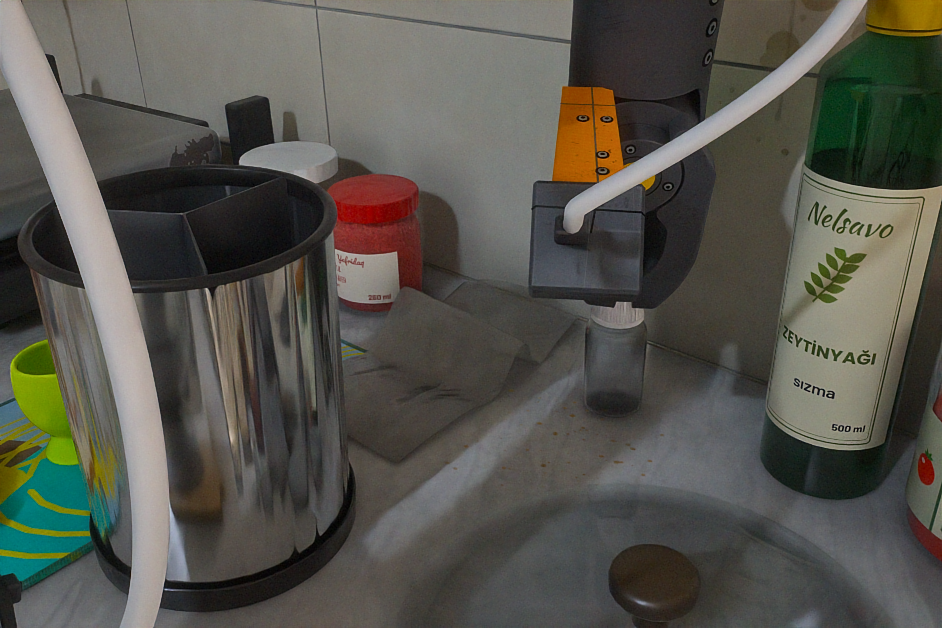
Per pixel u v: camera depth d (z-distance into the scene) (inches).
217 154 30.11
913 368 20.27
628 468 20.03
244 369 14.48
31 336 26.15
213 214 16.03
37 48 5.24
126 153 27.68
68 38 40.42
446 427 21.60
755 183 21.12
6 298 25.43
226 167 17.67
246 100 29.80
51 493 19.54
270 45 31.13
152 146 28.31
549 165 24.99
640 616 13.99
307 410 15.82
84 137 29.19
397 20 26.76
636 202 13.06
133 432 5.90
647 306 19.12
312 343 15.44
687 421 21.58
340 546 17.94
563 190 13.17
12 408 22.56
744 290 22.38
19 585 9.61
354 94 29.20
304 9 29.29
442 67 26.25
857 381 17.40
